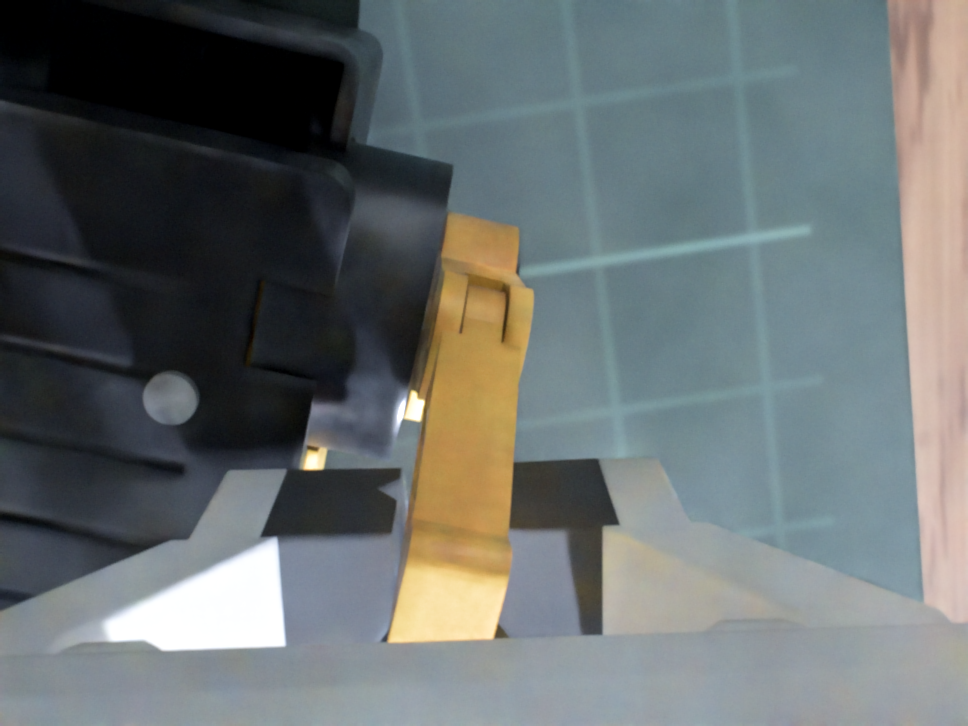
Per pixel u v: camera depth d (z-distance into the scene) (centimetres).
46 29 13.4
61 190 9.7
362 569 8.3
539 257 14.8
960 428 15.9
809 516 15.8
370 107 13.2
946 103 14.9
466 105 14.3
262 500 8.9
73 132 9.5
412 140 14.4
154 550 8.0
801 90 14.4
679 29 14.2
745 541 7.8
